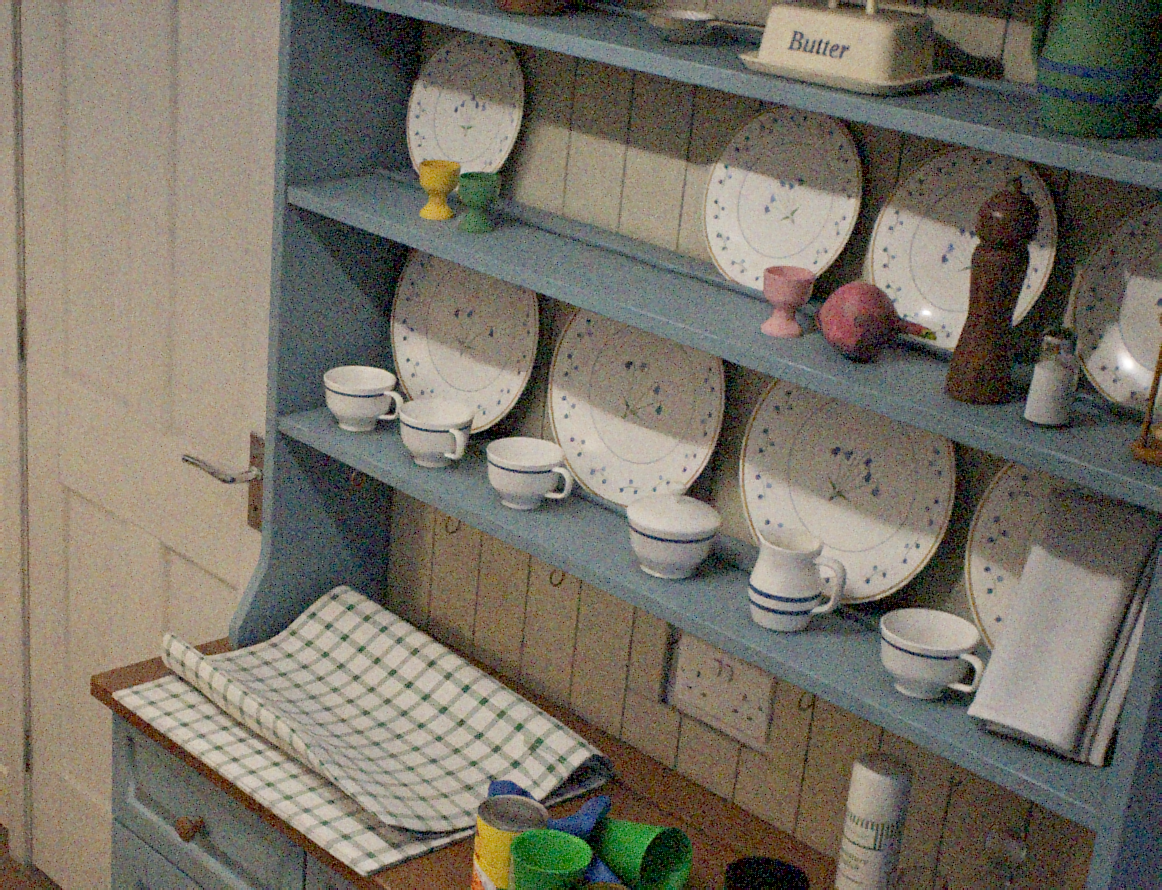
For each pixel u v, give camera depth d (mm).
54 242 3473
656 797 2518
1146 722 1819
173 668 2742
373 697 2710
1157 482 1780
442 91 2646
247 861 2607
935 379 2014
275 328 2714
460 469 2601
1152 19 1755
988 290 1914
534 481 2451
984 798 2228
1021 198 1886
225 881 2658
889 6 2116
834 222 2191
